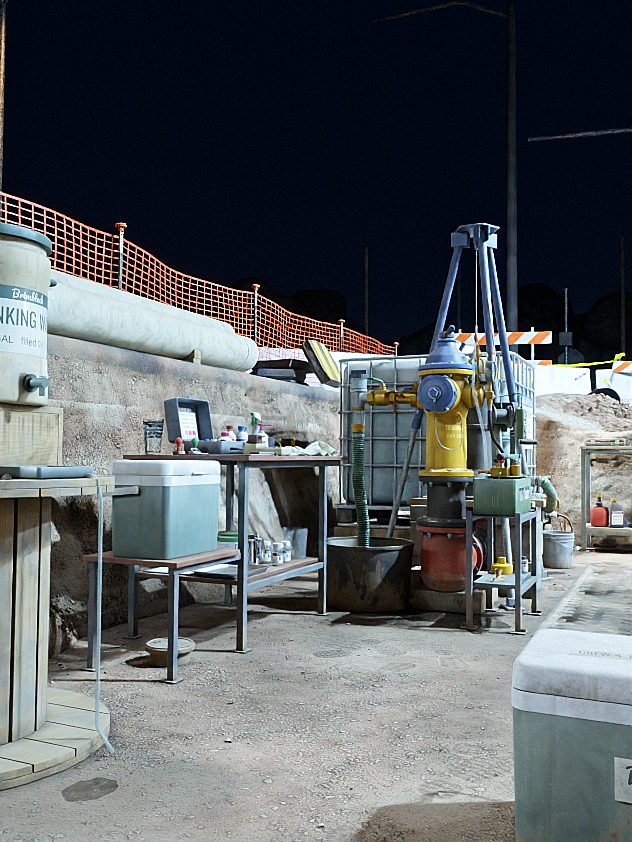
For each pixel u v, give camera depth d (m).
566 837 1.416
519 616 3.385
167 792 1.765
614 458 6.786
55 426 2.154
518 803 1.461
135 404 4.282
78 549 3.577
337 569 3.856
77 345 3.884
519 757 1.459
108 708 2.346
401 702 2.426
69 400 3.834
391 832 1.589
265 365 7.251
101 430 4.033
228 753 1.999
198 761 1.945
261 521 5.135
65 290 4.269
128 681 2.623
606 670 1.415
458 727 2.208
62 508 3.634
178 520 2.736
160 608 3.756
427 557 3.856
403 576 3.878
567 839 1.415
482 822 1.637
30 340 2.035
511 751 2.032
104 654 2.975
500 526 4.311
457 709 2.365
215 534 2.961
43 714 2.082
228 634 3.318
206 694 2.486
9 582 1.954
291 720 2.251
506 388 4.909
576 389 11.976
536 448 7.361
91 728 2.055
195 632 3.350
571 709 1.417
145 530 2.705
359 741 2.093
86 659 2.900
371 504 5.314
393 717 2.286
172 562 2.620
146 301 5.750
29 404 2.043
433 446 3.885
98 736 2.012
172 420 3.504
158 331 5.008
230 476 3.972
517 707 1.462
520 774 1.457
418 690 2.553
